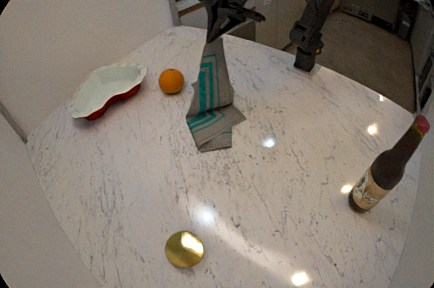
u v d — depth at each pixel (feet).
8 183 0.872
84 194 1.436
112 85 2.180
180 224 1.280
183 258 1.073
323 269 1.025
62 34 1.778
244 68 2.156
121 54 2.602
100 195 1.426
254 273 1.070
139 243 1.213
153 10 2.603
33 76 1.714
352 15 10.305
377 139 1.515
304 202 1.294
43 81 1.856
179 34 2.801
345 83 1.947
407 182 1.248
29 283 0.448
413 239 0.904
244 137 1.634
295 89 1.917
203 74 1.515
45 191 1.462
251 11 1.178
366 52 7.442
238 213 1.297
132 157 1.607
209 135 1.624
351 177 1.352
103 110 1.887
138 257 1.158
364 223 1.145
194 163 1.535
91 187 1.470
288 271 1.053
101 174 1.534
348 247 1.075
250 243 1.179
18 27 1.265
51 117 2.046
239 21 1.327
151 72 2.268
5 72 1.372
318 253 1.089
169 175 1.492
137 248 1.194
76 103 1.858
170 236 1.157
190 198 1.381
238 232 1.226
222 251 1.165
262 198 1.341
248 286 1.027
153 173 1.511
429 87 4.525
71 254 1.053
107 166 1.575
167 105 1.913
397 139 1.492
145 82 2.166
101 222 1.301
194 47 2.512
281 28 6.160
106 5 2.023
